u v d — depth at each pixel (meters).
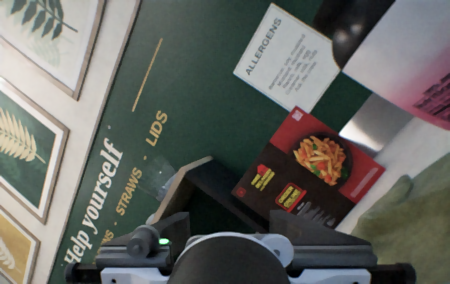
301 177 0.572
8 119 1.185
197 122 0.829
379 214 0.361
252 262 0.101
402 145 0.539
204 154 0.856
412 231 0.303
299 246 0.151
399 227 0.327
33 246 1.445
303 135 0.560
